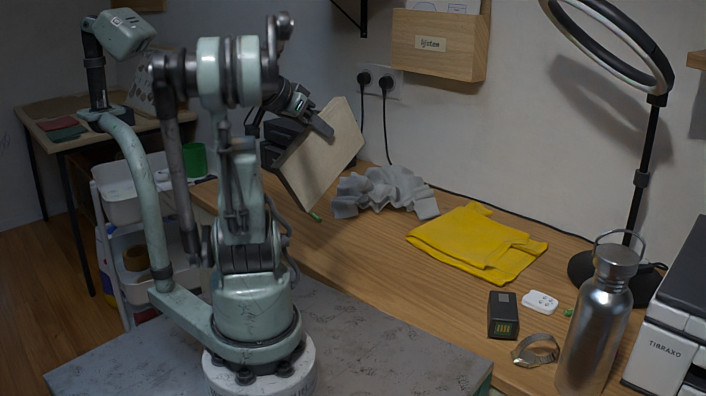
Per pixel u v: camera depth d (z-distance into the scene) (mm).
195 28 2036
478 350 716
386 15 1275
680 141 831
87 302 2084
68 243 2577
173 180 417
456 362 650
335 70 1476
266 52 402
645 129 878
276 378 559
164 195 1325
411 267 935
